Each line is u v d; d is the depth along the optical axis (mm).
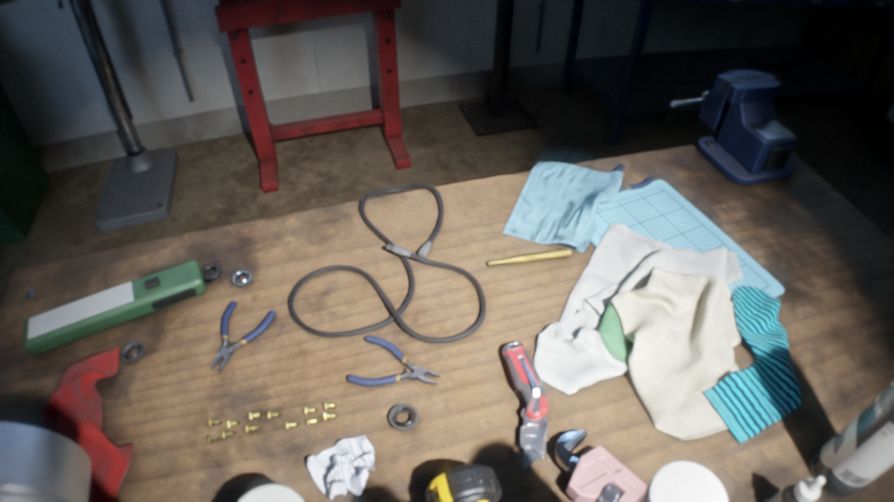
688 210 876
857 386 627
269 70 2523
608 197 860
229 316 706
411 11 2524
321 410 615
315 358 668
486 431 599
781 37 3257
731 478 550
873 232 849
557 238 813
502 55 2529
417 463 571
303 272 774
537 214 868
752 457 566
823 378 639
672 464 331
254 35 2381
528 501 540
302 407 618
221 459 567
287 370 654
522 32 2768
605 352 656
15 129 2145
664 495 315
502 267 784
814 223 863
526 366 636
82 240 2127
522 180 935
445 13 2579
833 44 3136
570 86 3010
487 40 2747
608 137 2694
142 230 2172
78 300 689
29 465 236
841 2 2350
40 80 2176
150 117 2490
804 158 2613
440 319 715
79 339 678
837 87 2855
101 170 2497
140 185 2311
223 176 2443
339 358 668
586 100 2972
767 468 555
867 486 529
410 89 2829
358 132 2707
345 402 624
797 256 803
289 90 2627
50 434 256
